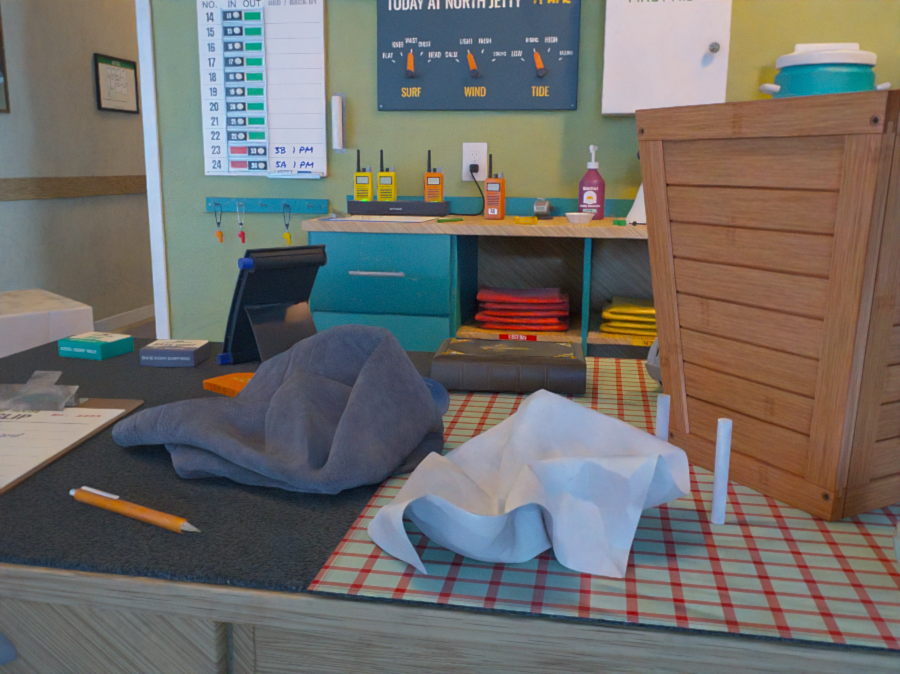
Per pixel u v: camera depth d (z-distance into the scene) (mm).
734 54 2603
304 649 588
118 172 5469
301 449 678
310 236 2494
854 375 597
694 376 742
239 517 640
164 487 698
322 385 763
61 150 4888
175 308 3109
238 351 1128
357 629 532
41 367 1102
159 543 596
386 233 2432
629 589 534
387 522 545
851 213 570
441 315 2469
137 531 615
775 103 607
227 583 547
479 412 914
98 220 5275
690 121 683
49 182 4761
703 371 730
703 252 703
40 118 4695
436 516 540
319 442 697
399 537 536
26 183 4572
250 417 742
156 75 2949
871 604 518
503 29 2693
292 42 2824
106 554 578
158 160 2997
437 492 657
